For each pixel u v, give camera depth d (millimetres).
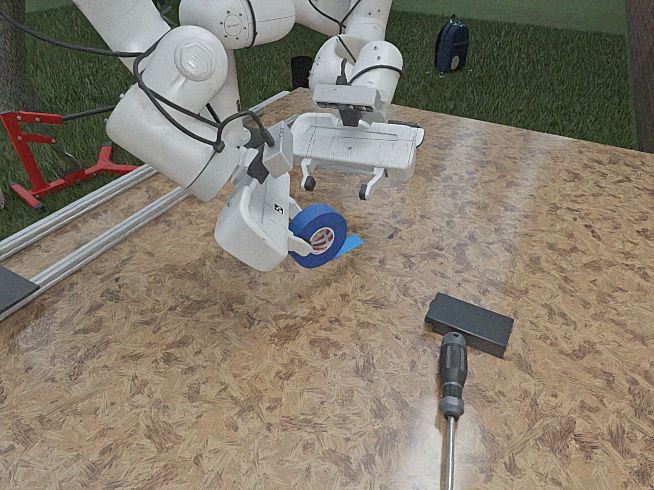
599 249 742
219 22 774
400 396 514
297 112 1239
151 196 870
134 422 485
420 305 633
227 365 547
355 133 634
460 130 1145
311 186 634
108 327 595
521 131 1144
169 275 681
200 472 442
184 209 832
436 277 682
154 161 460
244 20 798
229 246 461
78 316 611
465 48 4088
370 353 564
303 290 657
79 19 5982
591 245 751
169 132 446
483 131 1141
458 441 470
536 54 4698
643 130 2865
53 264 700
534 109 3295
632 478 439
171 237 761
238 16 788
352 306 631
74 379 528
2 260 706
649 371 543
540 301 641
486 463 451
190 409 498
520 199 870
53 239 754
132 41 502
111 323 601
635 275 689
